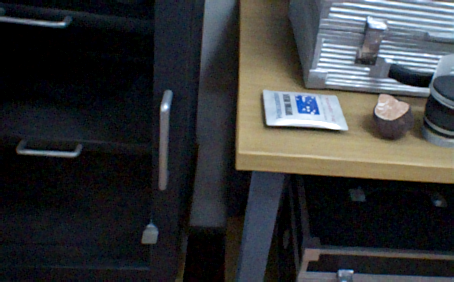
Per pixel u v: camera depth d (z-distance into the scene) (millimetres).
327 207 974
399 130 632
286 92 681
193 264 1362
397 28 689
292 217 1045
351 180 1059
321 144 618
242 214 1316
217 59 1113
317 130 643
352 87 736
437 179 636
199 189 1328
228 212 1300
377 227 951
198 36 810
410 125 646
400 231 953
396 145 646
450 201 1058
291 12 926
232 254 1197
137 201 952
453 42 713
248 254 725
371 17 674
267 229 699
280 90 713
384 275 936
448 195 1074
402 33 695
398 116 631
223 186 1332
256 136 608
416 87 706
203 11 922
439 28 698
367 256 901
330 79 725
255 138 604
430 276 952
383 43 700
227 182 1325
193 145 1080
